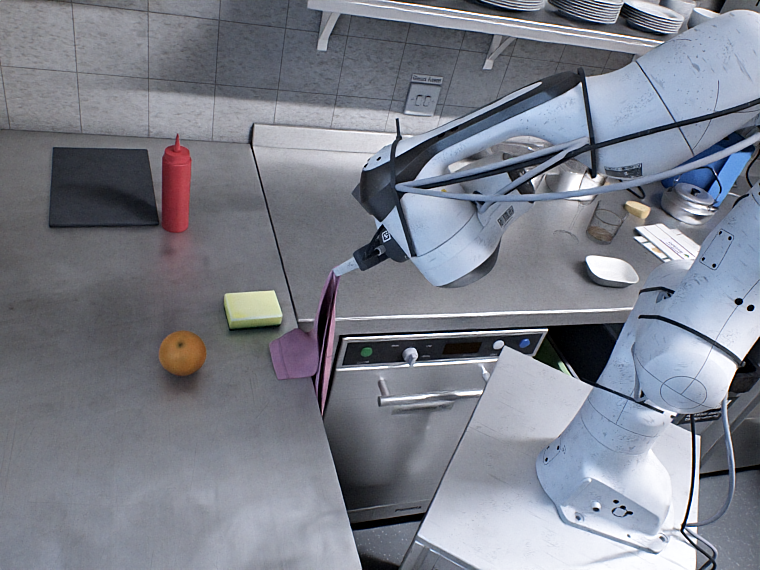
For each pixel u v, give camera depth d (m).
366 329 1.210
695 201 1.761
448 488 0.953
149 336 1.037
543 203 1.702
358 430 1.426
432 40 1.571
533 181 1.648
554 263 1.476
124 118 1.489
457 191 0.688
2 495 0.782
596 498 0.935
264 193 1.451
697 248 1.672
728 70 0.546
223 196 1.404
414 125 1.715
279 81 1.533
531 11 1.356
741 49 0.542
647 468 0.925
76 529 0.769
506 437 1.056
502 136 0.633
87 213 1.238
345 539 0.833
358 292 1.241
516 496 0.967
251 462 0.894
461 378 1.404
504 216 0.715
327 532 0.835
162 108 1.498
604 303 1.391
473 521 0.917
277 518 0.836
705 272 0.726
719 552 2.033
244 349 1.059
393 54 1.567
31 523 0.763
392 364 1.307
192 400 0.956
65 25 1.327
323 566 0.798
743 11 0.559
